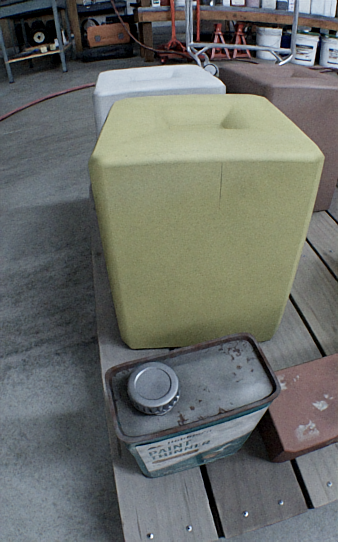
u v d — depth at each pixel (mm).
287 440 273
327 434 272
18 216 893
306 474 292
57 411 481
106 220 279
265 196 259
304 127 483
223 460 314
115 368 223
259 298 352
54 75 2766
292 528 336
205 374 219
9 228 853
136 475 307
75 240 792
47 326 605
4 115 1710
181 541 256
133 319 373
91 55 3179
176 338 403
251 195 258
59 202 930
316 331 425
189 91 422
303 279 497
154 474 289
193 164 238
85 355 556
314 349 405
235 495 286
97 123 449
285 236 290
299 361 394
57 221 858
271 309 367
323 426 279
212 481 299
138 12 2481
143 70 519
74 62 3396
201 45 1873
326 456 303
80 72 2715
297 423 284
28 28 5764
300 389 310
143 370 203
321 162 244
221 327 389
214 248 299
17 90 2408
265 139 252
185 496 289
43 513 365
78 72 2729
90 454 431
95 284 513
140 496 291
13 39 5997
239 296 348
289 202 263
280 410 296
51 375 529
